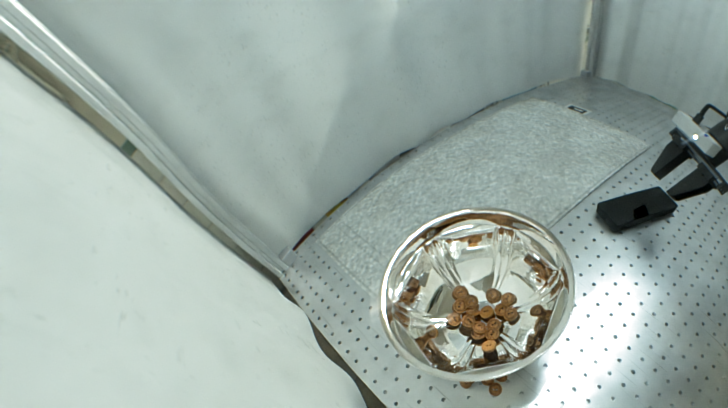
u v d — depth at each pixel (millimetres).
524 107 518
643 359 388
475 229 297
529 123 498
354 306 415
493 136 488
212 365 129
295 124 249
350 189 464
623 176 459
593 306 402
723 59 241
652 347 389
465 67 377
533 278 323
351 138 371
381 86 308
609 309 401
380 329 405
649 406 375
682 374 380
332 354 1339
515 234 302
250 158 230
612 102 535
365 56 216
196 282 152
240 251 996
